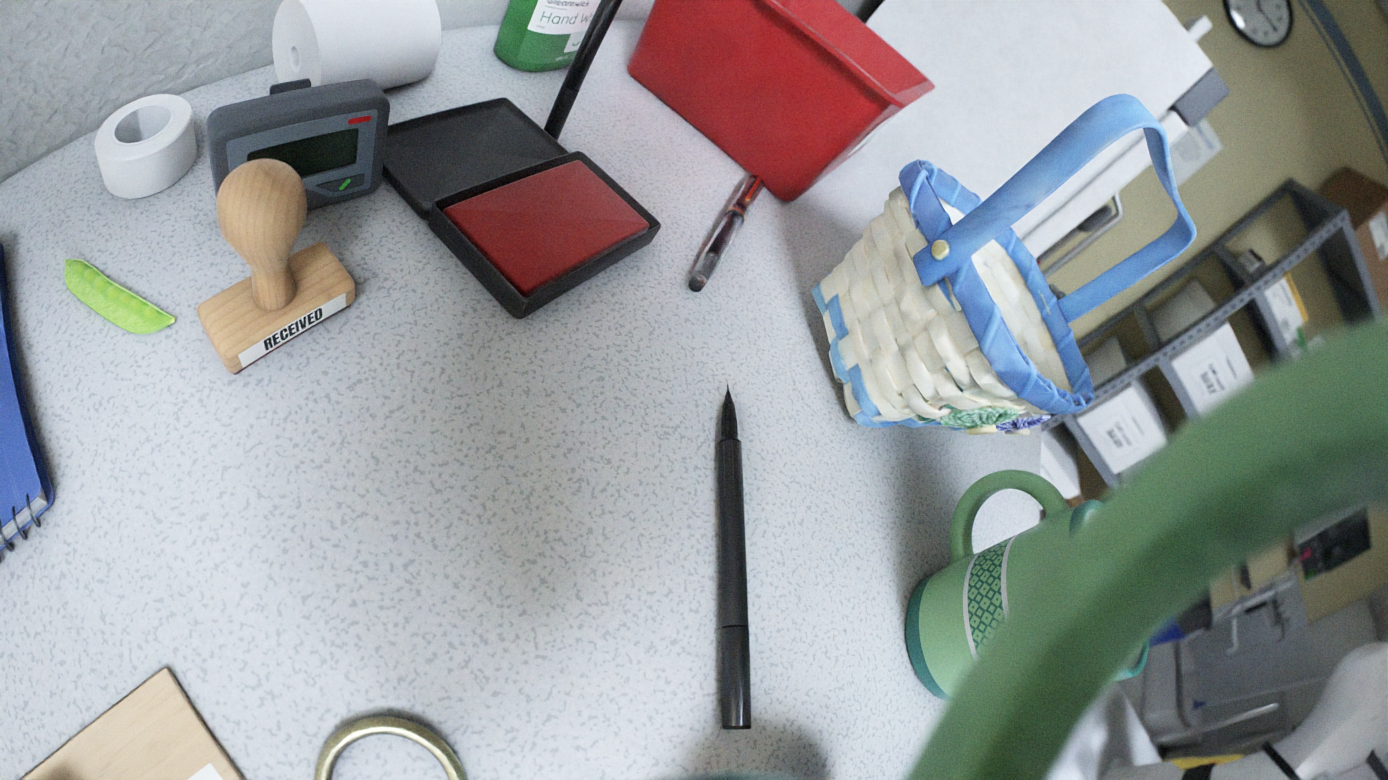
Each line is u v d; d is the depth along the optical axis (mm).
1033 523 377
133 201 144
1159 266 272
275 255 131
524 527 184
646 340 263
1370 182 668
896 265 268
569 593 180
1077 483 1812
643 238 281
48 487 85
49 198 112
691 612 200
